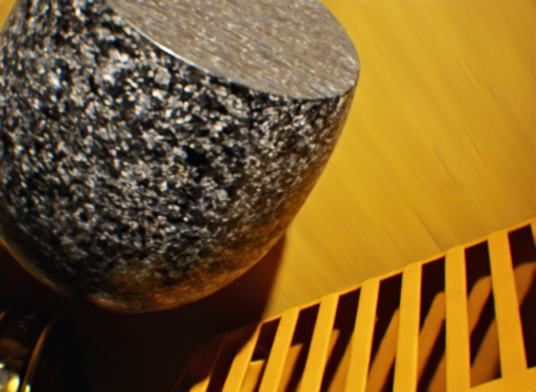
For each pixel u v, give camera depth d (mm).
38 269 163
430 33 194
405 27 193
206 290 169
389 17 193
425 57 197
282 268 230
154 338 247
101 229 148
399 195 215
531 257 217
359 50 197
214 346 224
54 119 142
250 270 231
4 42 152
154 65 135
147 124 138
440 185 213
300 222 222
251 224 155
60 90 141
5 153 151
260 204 152
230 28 150
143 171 142
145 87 136
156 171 142
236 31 151
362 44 197
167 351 249
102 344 250
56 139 143
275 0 168
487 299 225
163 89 136
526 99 199
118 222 147
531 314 226
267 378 196
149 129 138
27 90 145
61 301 243
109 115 139
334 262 228
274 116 142
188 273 158
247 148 143
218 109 138
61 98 141
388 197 216
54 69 141
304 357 241
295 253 227
